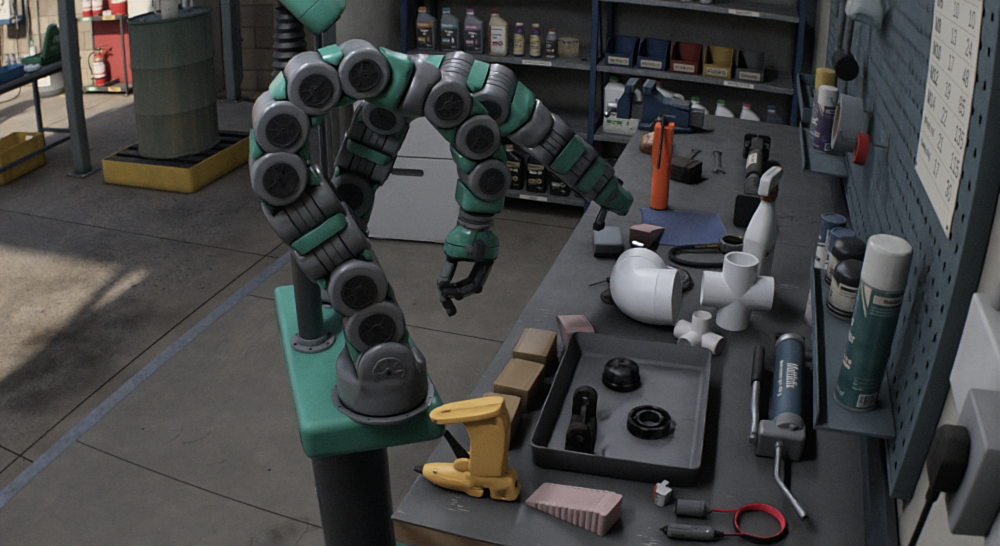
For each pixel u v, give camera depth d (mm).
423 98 1257
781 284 1837
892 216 1276
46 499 2345
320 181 1270
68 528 2238
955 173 861
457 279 3870
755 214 1727
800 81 2875
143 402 2897
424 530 1145
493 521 1152
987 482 506
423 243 4230
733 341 1610
